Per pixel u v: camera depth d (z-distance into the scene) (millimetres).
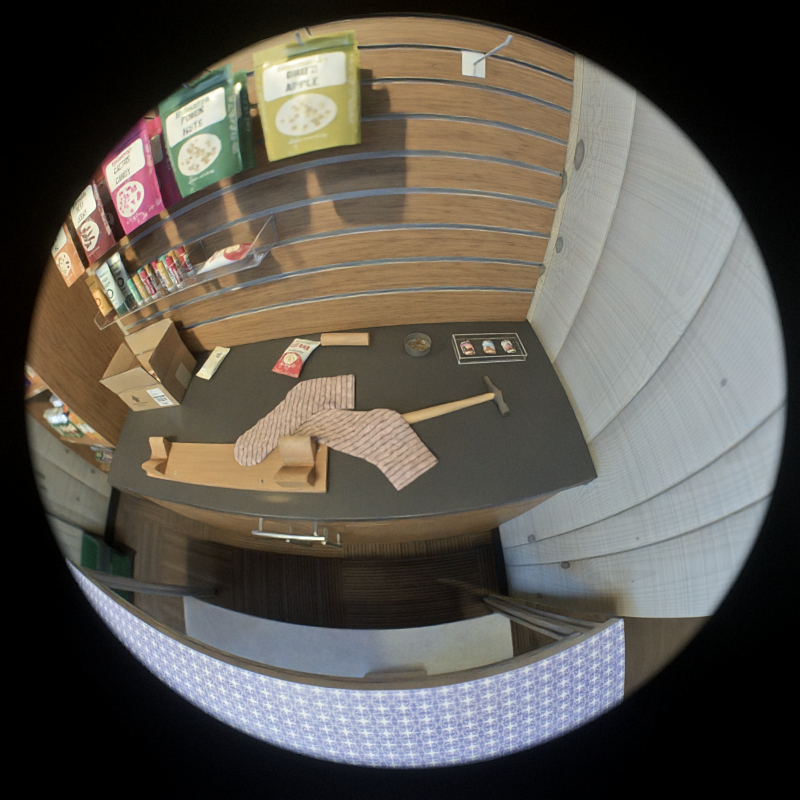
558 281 514
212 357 584
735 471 116
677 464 224
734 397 128
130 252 314
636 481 311
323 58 103
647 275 255
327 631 646
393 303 591
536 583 618
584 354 466
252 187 322
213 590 803
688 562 151
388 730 135
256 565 960
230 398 527
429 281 550
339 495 409
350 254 480
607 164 233
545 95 191
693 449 196
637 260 266
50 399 396
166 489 383
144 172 138
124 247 303
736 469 115
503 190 377
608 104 139
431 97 227
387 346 604
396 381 545
